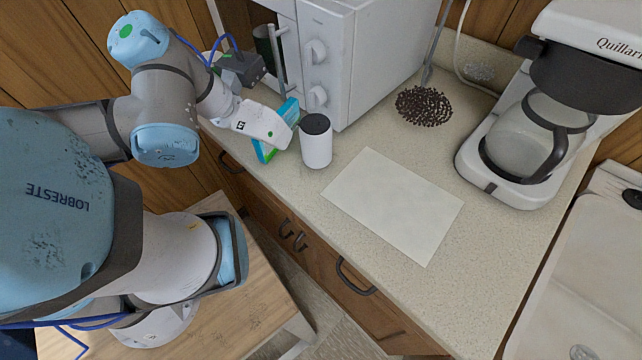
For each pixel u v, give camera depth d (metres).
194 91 0.311
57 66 0.595
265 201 0.877
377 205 0.520
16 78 0.560
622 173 0.626
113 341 0.409
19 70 0.556
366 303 0.748
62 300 0.124
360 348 1.156
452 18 0.697
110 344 0.407
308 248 0.837
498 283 0.436
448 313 0.412
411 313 0.419
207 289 0.288
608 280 0.700
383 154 0.593
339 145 0.610
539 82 0.375
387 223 0.498
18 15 0.514
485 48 0.661
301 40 0.502
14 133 0.090
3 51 0.526
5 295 0.081
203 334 0.413
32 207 0.091
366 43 0.484
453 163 0.576
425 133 0.628
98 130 0.256
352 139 0.620
